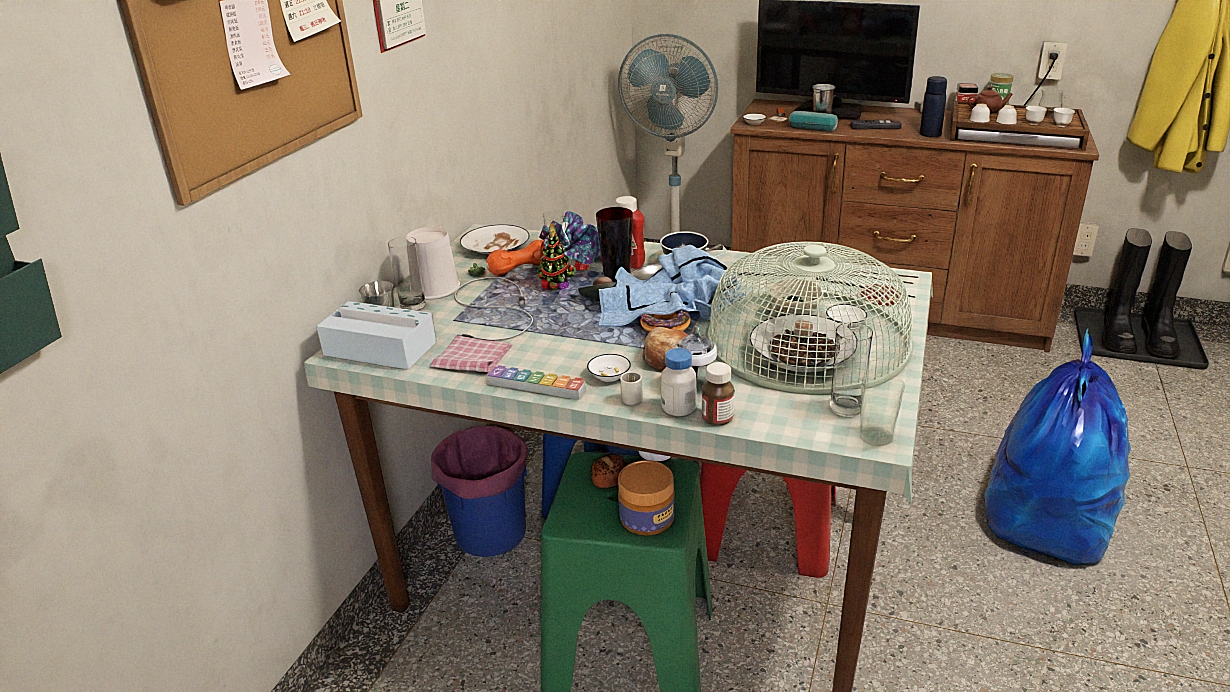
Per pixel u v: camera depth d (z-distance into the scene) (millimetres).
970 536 2342
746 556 2320
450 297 2033
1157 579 2168
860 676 1971
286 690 1928
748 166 3155
